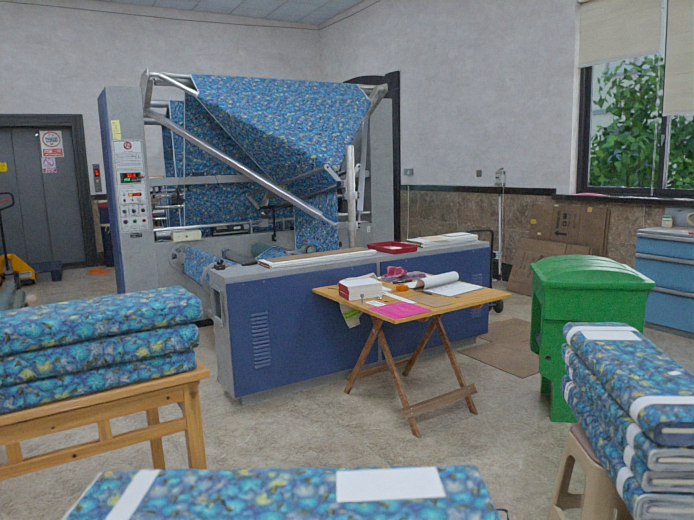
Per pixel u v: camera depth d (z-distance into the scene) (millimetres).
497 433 2521
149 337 1321
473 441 2456
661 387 1267
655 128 4181
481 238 6095
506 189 5653
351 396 2997
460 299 2567
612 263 2613
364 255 3211
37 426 1235
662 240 3813
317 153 3548
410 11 6715
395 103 7187
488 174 5897
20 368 1165
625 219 4501
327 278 2998
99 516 840
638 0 4180
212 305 2922
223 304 2766
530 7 5093
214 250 4367
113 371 1293
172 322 1361
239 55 8253
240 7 7736
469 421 2653
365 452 2393
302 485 919
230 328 2732
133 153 3914
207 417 2778
